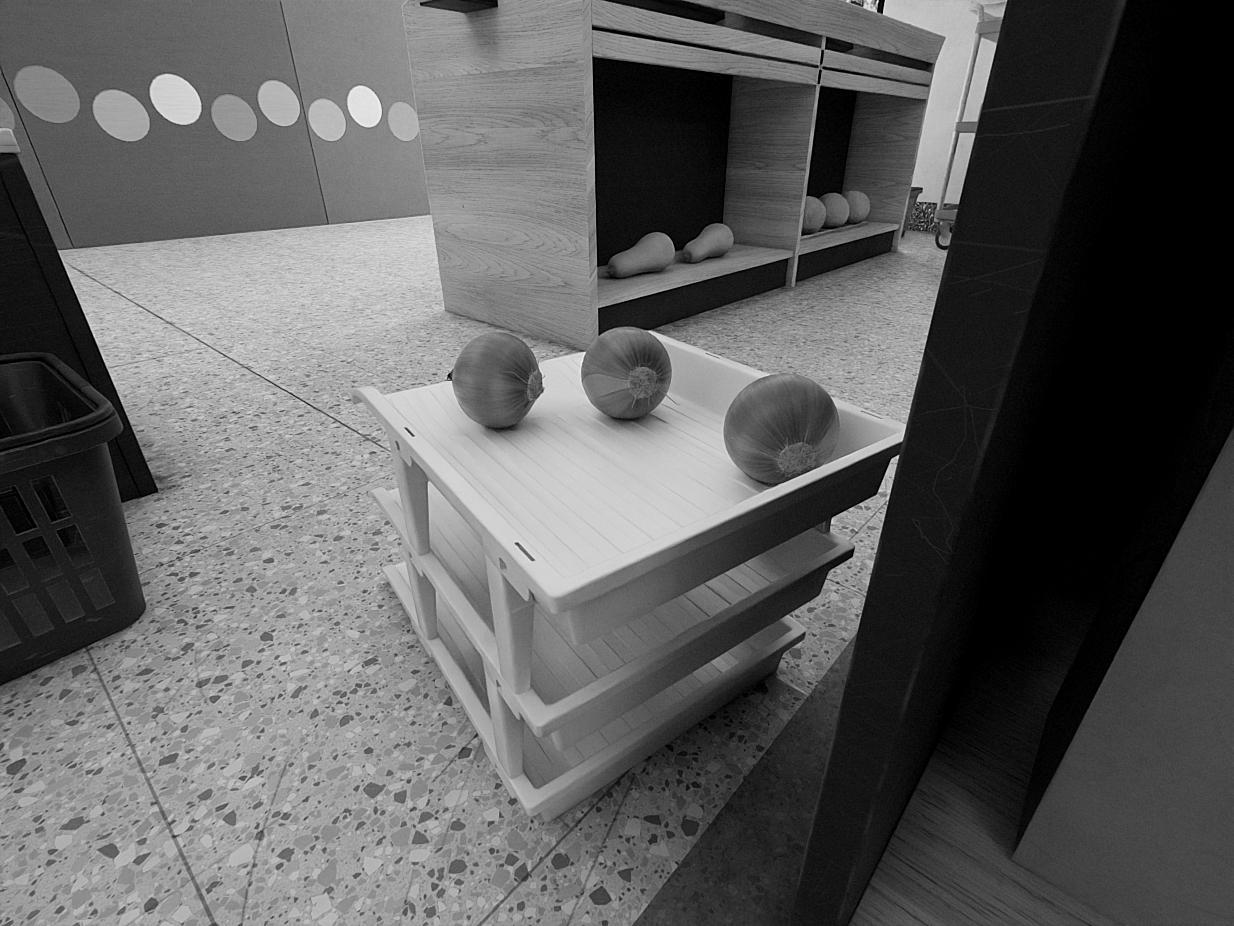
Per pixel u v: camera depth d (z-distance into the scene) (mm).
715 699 534
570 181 1311
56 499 737
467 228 1606
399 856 435
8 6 2461
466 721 536
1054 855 324
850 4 1782
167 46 2852
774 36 1861
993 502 213
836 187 2776
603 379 508
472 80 1401
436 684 573
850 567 730
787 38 1838
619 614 314
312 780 487
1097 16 120
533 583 279
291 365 1377
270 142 3275
